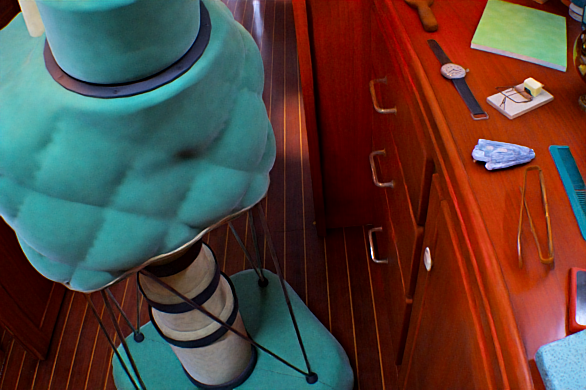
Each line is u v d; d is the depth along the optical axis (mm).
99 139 415
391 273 1067
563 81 664
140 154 446
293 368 944
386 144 988
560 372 338
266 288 1209
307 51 1087
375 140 1179
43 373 1272
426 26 790
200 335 853
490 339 404
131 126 413
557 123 593
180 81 408
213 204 546
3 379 1256
